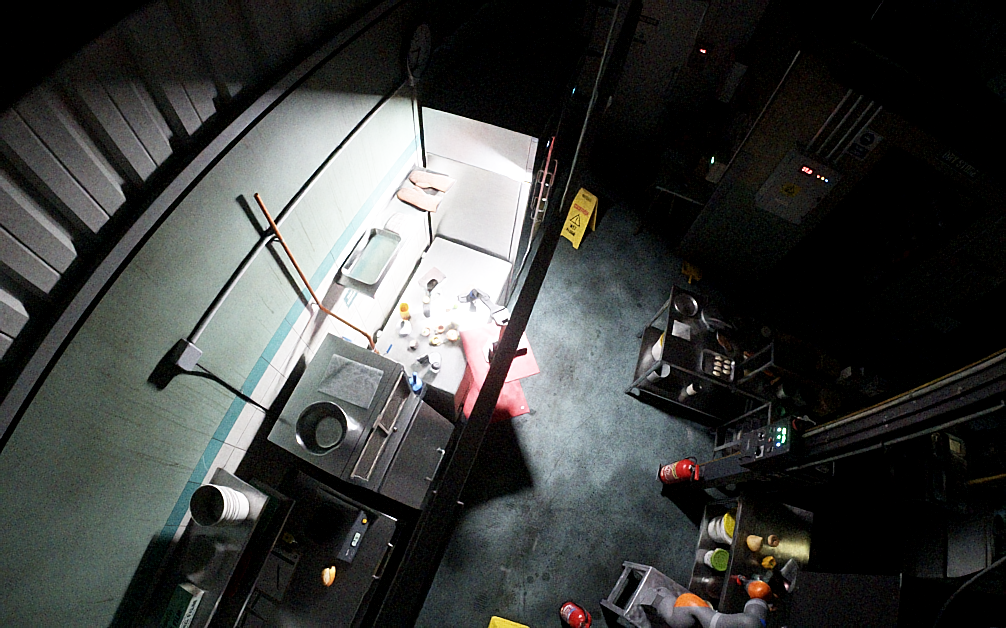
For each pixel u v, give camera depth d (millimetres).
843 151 2503
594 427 3356
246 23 1000
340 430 1754
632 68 4139
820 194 2786
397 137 2116
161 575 1285
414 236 2936
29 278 659
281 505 1767
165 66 809
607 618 2634
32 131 570
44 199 658
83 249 794
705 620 1778
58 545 808
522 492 3080
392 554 2802
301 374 2027
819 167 2616
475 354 2655
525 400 3431
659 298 4007
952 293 2890
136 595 1153
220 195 1130
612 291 4014
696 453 3270
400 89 1934
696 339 2847
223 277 1269
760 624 1554
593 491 3101
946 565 2218
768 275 3915
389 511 2954
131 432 1036
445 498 729
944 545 2301
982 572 580
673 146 4002
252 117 1129
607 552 2875
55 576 800
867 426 1355
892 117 2142
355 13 1441
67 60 138
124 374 967
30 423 699
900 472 2697
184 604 1208
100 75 663
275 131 1253
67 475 824
